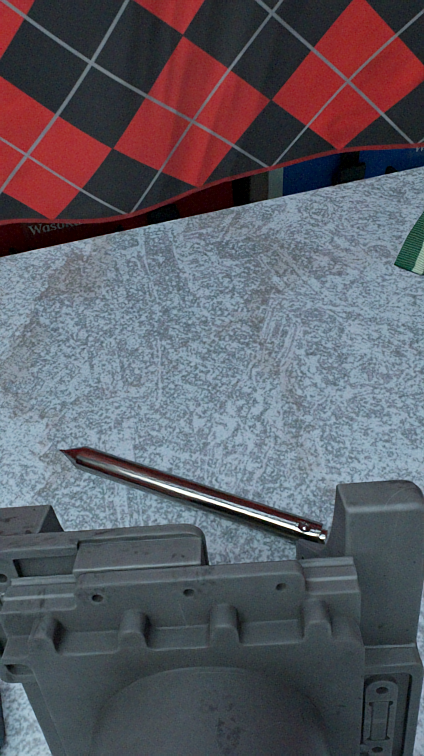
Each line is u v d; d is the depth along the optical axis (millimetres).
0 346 351
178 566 130
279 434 303
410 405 306
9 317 363
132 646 126
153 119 356
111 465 287
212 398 318
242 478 291
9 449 311
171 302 359
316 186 819
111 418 317
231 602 127
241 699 124
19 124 346
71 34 303
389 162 811
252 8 326
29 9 292
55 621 130
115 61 320
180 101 355
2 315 364
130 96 338
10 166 372
